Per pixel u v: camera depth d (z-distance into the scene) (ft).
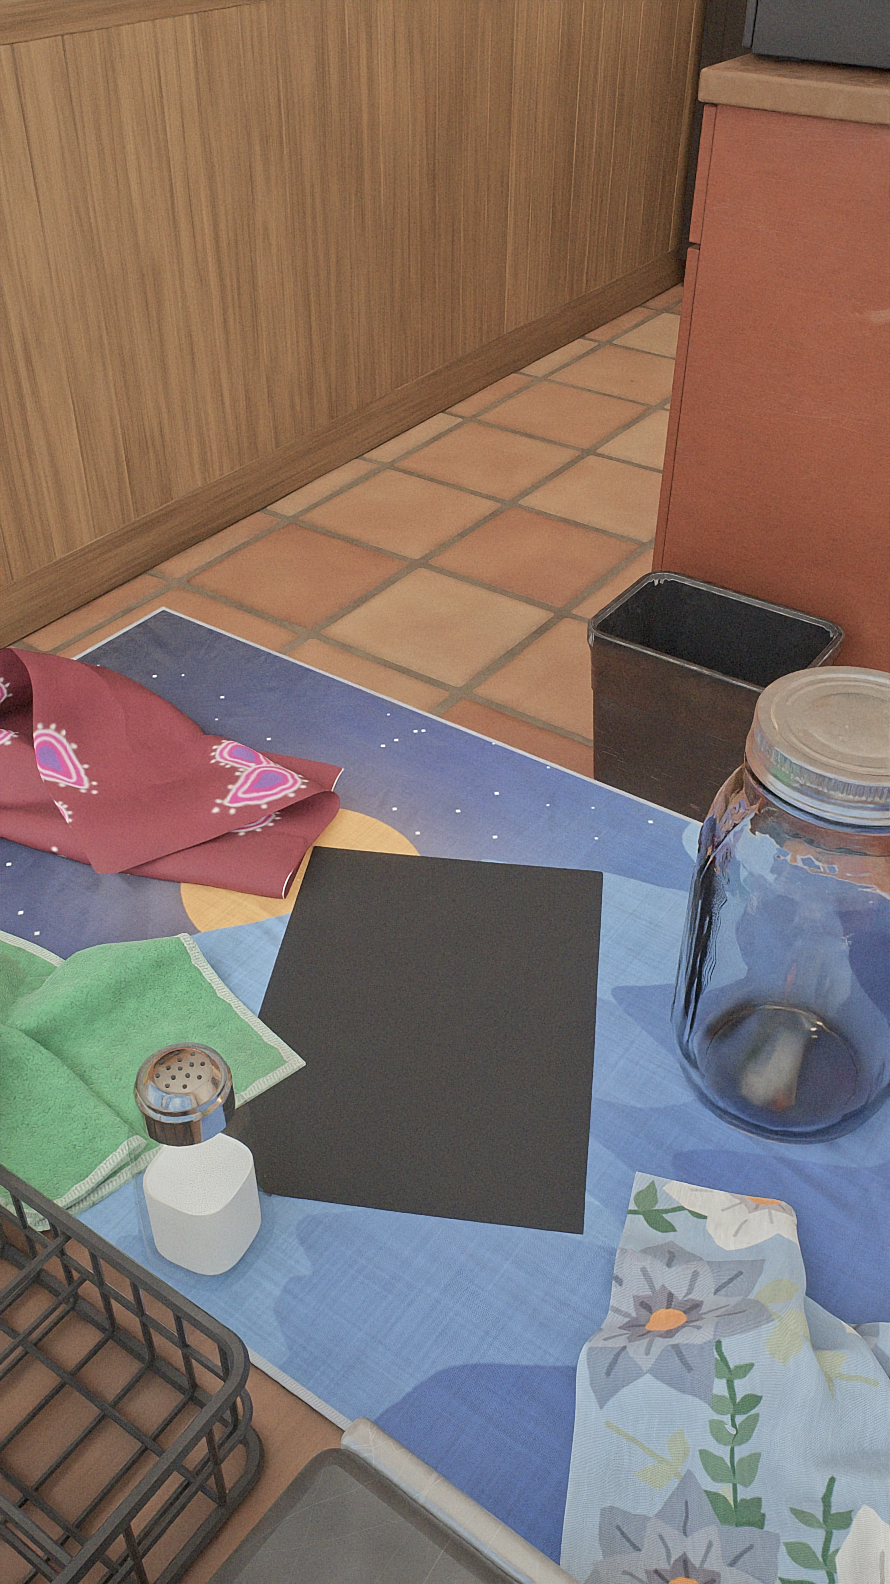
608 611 5.745
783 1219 1.613
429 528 8.608
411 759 2.415
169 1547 1.351
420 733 2.481
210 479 8.332
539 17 9.404
